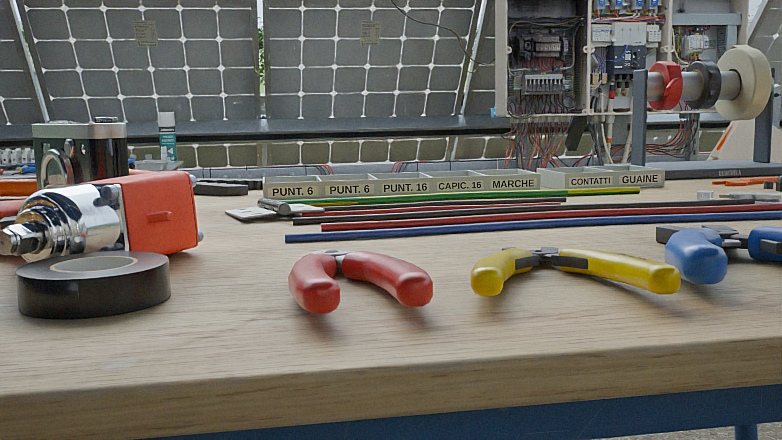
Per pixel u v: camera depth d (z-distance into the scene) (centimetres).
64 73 354.7
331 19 353.9
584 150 439.7
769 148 102.7
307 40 360.3
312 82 378.2
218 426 27.9
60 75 355.1
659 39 325.3
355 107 393.4
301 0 344.7
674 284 34.9
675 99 98.5
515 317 34.9
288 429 31.4
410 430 32.3
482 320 34.5
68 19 335.3
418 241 55.3
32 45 337.7
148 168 262.0
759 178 89.2
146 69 359.3
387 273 37.1
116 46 348.3
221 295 40.2
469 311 36.1
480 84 394.0
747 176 97.4
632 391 30.4
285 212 67.1
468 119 399.5
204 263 48.9
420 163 338.8
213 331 33.7
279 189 81.2
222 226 64.5
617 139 356.7
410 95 392.8
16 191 88.1
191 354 30.5
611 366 30.1
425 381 28.9
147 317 36.2
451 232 58.4
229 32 351.3
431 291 34.3
